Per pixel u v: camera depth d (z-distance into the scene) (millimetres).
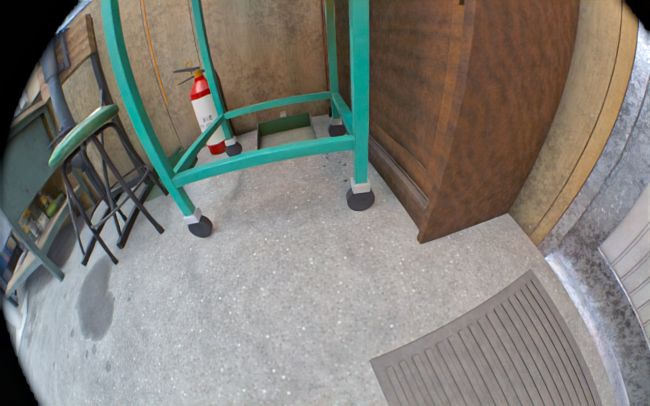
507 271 419
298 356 329
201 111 650
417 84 344
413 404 265
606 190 236
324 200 584
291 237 503
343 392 289
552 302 346
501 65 193
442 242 482
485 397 252
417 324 362
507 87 223
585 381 198
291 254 471
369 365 319
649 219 133
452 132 273
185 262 455
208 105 649
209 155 839
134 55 380
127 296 372
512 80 214
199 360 304
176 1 305
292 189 622
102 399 158
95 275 400
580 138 249
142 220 574
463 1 152
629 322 172
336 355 332
